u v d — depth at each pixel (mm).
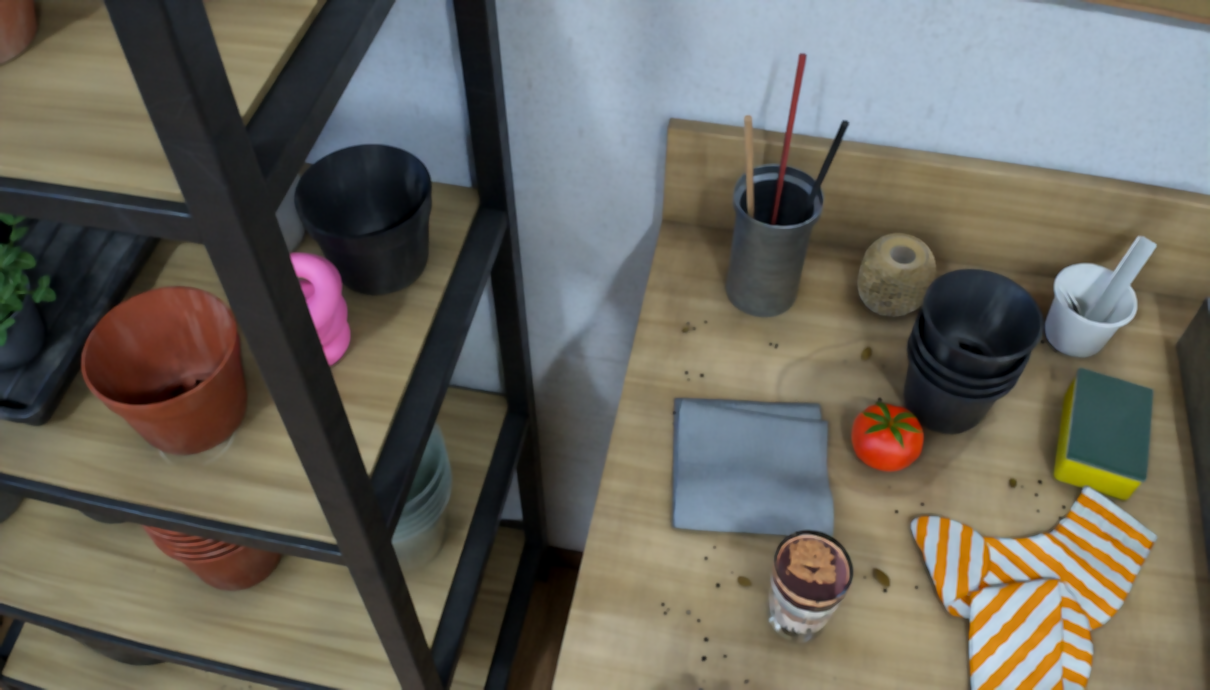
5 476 857
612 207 1079
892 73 886
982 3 818
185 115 461
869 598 789
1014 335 832
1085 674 749
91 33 605
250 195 516
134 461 860
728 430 874
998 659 753
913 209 963
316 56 602
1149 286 977
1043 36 829
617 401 1358
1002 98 883
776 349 938
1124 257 894
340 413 684
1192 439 874
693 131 944
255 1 623
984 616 768
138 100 565
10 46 581
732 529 816
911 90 895
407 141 1064
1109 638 768
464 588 1205
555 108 990
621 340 1254
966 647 765
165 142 477
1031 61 849
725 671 753
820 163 942
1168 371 925
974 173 916
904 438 829
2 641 1672
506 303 1177
